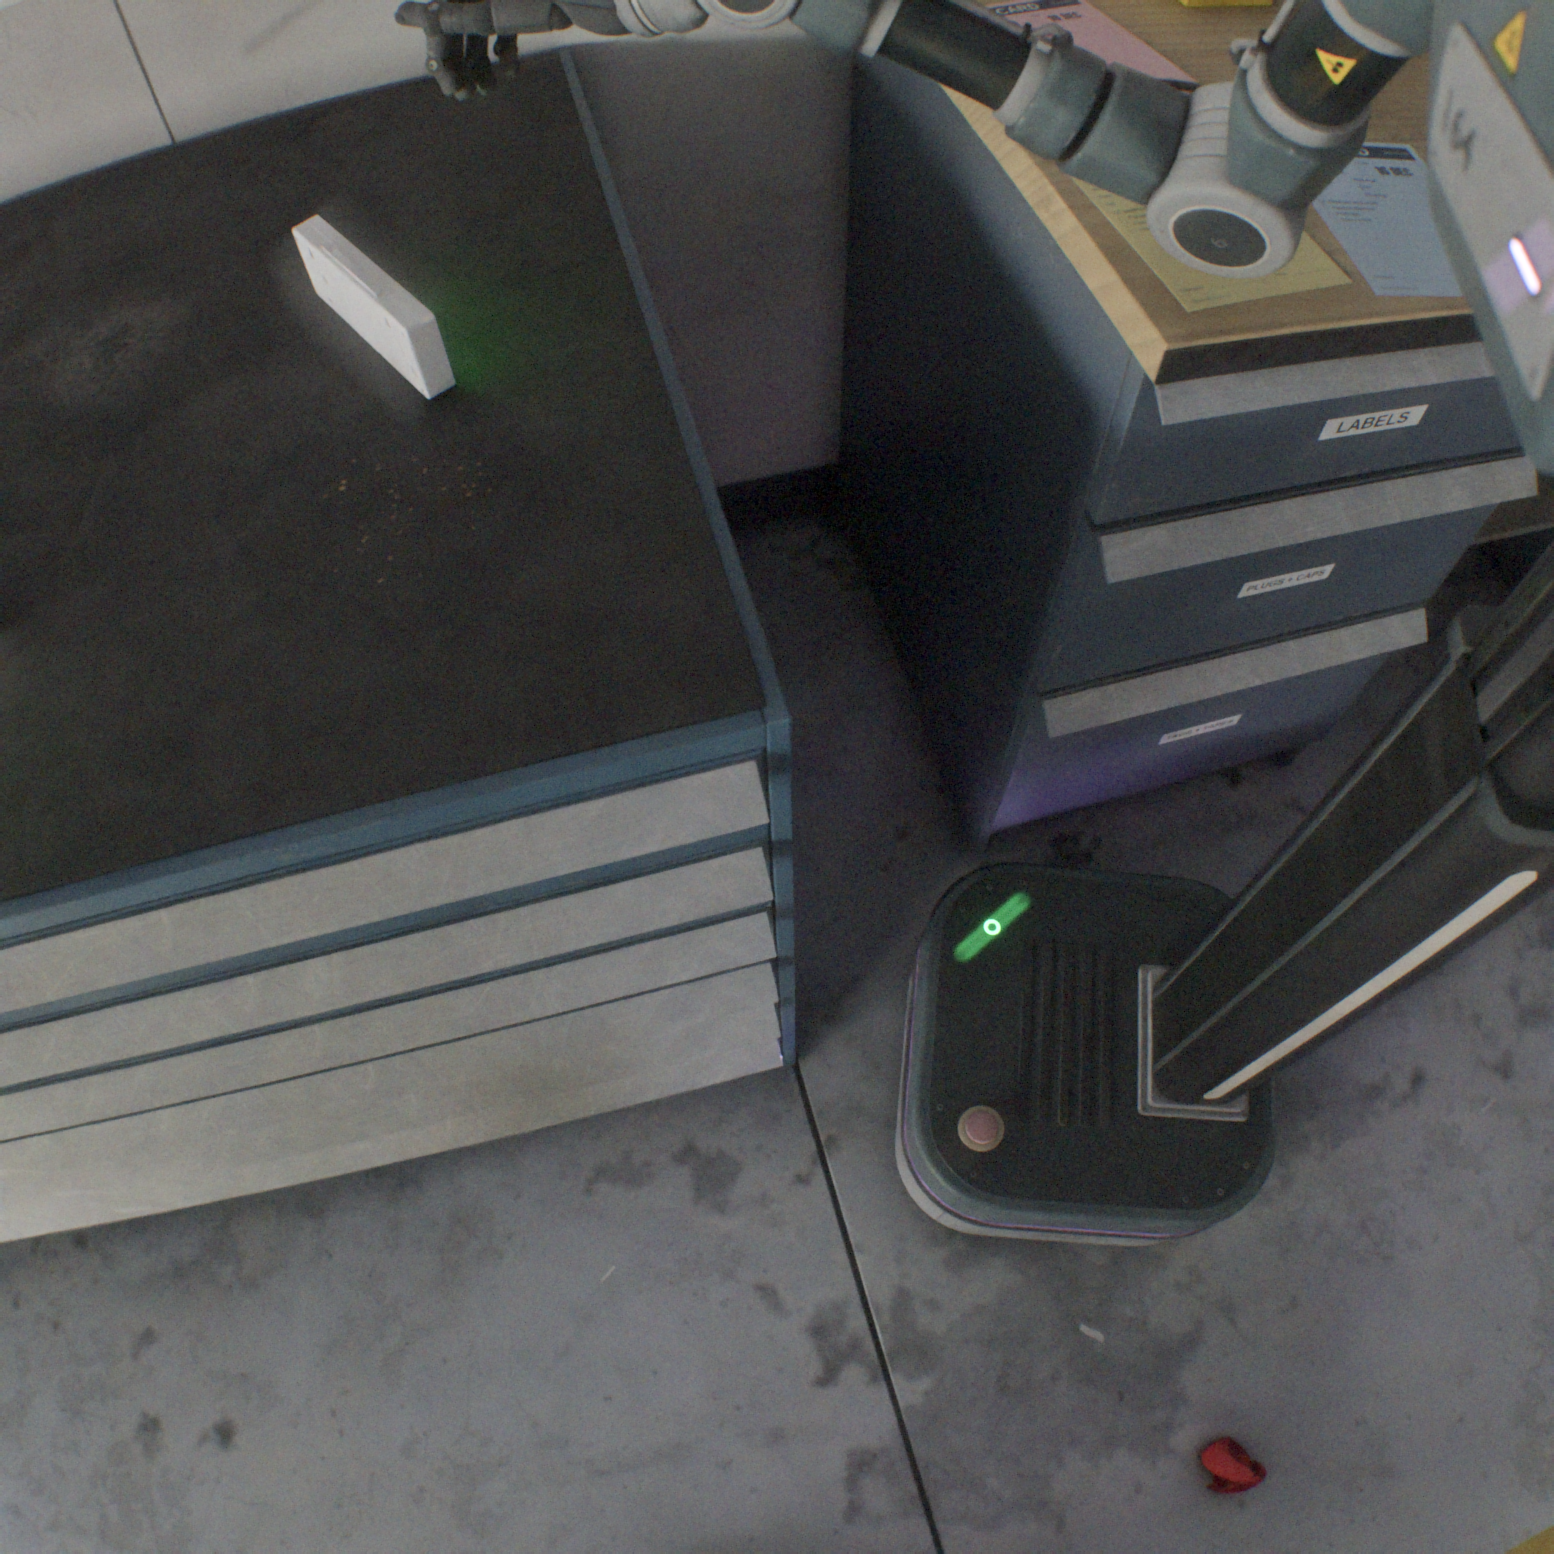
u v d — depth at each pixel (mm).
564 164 923
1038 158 794
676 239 1299
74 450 775
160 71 924
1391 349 739
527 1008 882
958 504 1219
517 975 875
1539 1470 1119
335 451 760
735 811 680
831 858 1529
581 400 776
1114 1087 1139
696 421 1579
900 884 1510
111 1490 1137
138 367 817
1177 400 753
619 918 781
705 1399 1212
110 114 942
